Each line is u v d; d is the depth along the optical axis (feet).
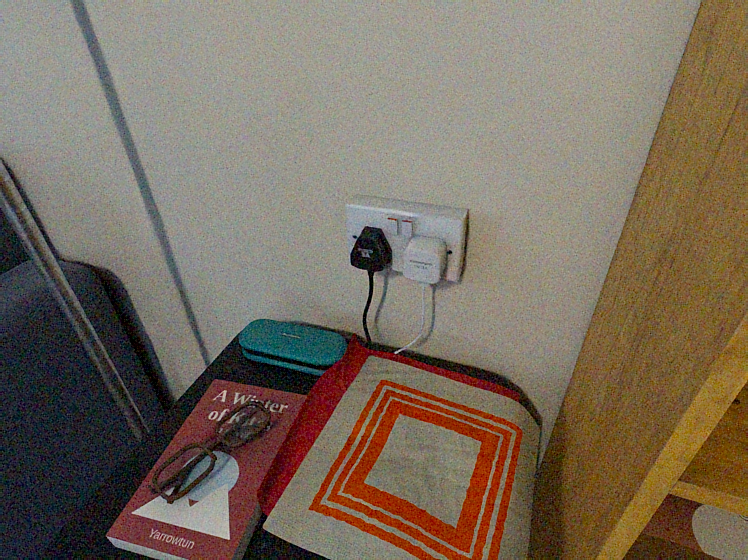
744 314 0.598
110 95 1.968
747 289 0.602
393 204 1.695
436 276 1.600
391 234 1.704
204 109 1.826
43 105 2.158
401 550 1.311
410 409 1.756
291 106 1.674
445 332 2.040
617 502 0.964
